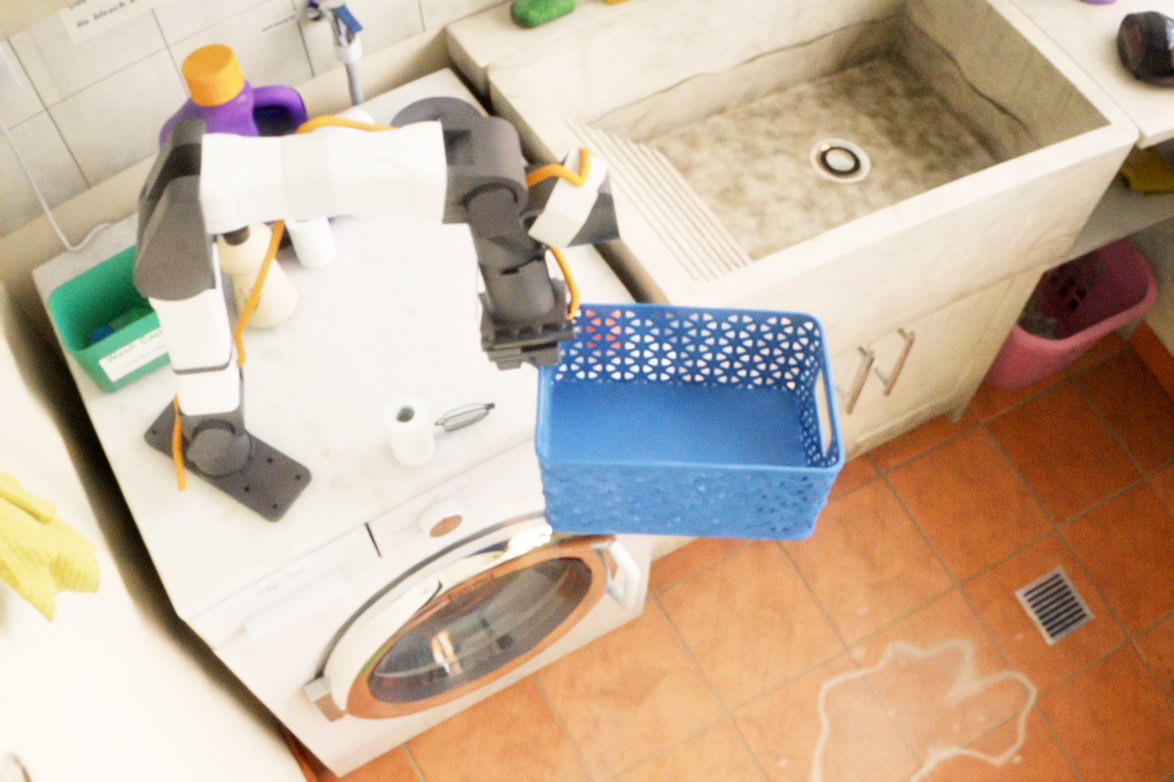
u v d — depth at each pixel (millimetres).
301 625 1341
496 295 913
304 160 759
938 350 1725
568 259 1236
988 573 2016
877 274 1279
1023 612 1995
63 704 763
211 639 1240
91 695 849
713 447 1101
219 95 1013
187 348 950
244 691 1733
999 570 2016
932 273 1348
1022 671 1969
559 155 1239
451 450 1184
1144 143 1244
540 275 902
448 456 1183
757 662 1997
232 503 1183
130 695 979
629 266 1236
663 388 1135
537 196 834
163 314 890
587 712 1991
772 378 1118
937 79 1496
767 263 1190
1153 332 2038
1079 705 1949
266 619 1239
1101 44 1270
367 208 806
